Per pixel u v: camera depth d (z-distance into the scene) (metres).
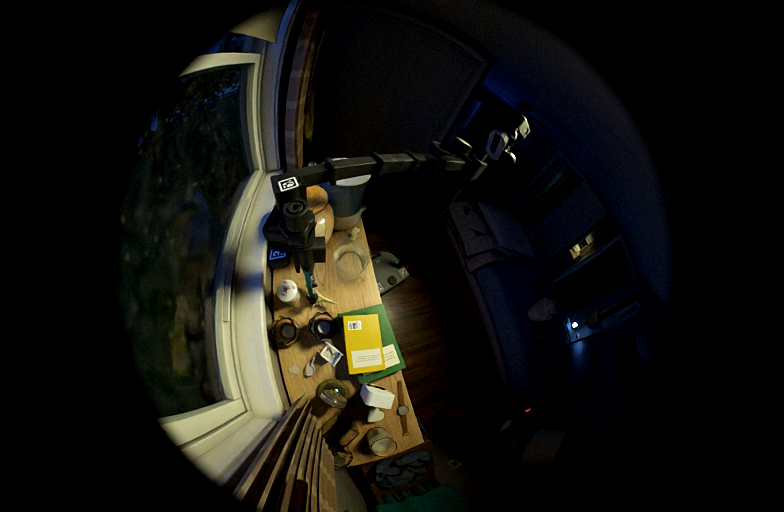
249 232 0.386
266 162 0.480
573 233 1.732
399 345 1.206
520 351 0.833
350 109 1.058
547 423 0.398
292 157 0.492
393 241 1.684
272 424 0.169
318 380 0.392
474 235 1.155
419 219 1.986
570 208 1.726
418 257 1.689
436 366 1.199
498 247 1.100
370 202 1.859
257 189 0.450
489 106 2.286
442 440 0.830
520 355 0.825
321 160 1.480
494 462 0.336
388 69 0.746
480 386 1.190
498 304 1.036
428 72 0.812
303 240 0.259
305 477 0.064
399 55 0.612
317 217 0.424
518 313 0.963
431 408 0.992
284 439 0.120
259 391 0.216
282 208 0.209
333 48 0.432
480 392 0.965
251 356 0.250
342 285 0.573
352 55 0.548
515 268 1.205
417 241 1.048
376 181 2.033
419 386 1.075
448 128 1.417
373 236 1.632
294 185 0.208
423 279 1.580
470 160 0.535
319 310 0.503
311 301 0.440
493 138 0.345
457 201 1.274
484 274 1.150
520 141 2.336
